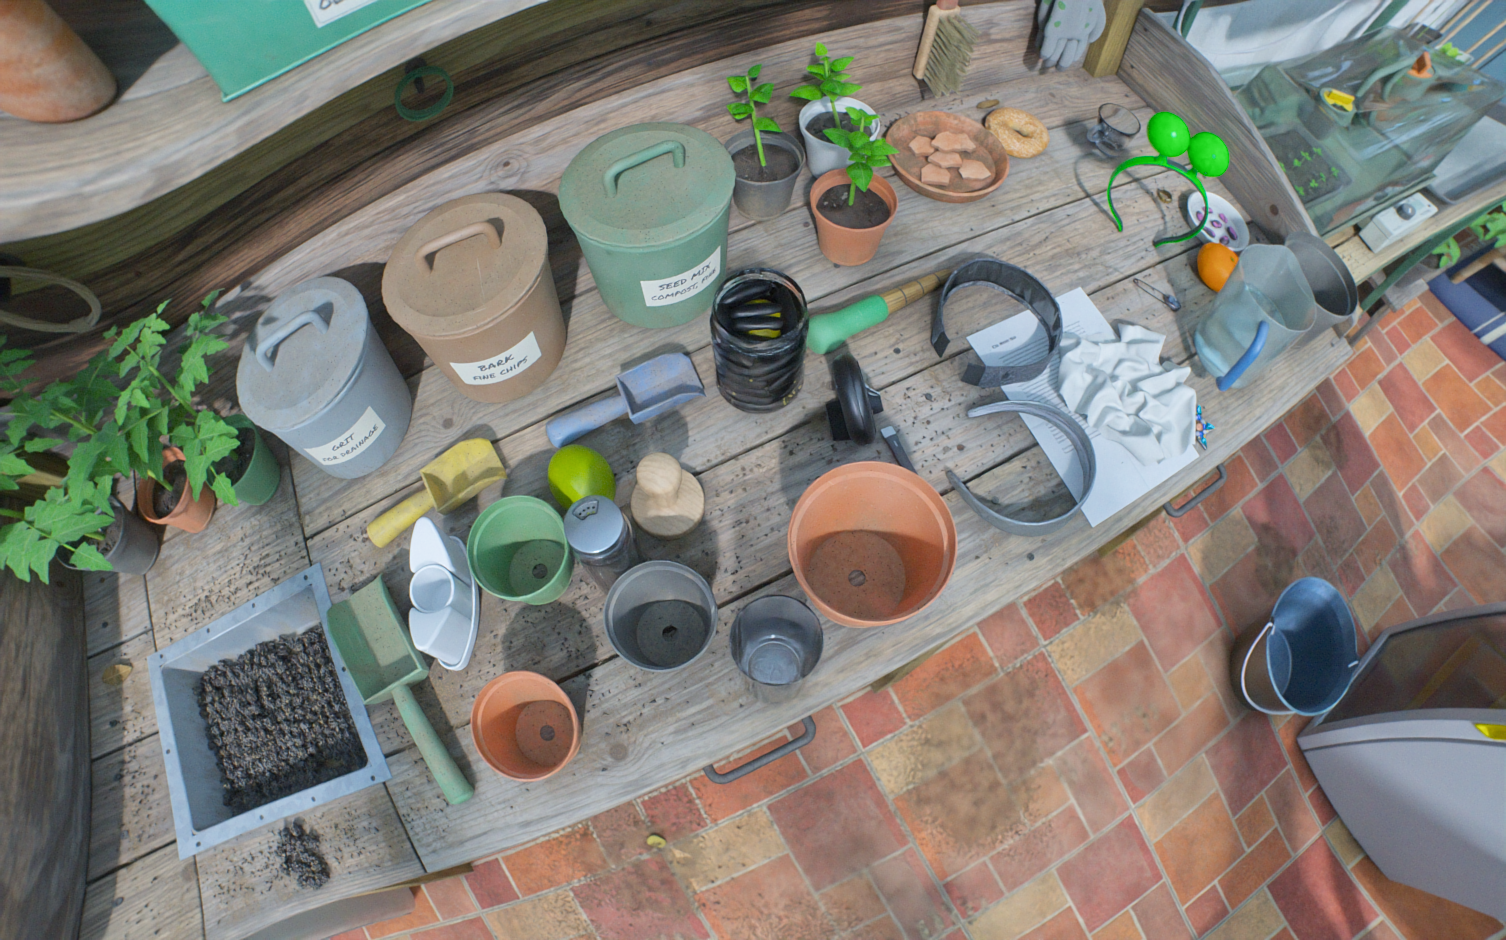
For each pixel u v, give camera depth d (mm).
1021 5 836
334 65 359
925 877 1376
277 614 681
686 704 651
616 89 752
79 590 651
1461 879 1145
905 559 693
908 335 798
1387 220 1010
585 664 662
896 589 692
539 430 749
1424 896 1295
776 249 839
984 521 720
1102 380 744
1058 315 761
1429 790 1104
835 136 710
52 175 326
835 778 1461
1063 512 725
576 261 831
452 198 725
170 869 547
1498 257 1923
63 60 328
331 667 701
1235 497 1706
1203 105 873
